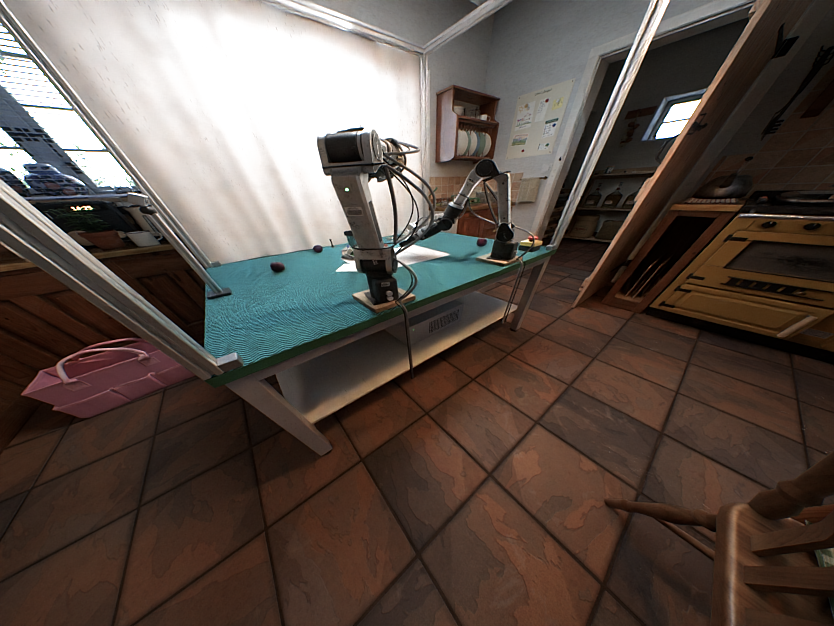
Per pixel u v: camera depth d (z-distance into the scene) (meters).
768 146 1.191
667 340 1.276
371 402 0.985
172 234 0.559
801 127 1.107
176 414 0.972
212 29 0.687
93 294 0.245
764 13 0.714
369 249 0.480
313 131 0.966
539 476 0.710
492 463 0.749
